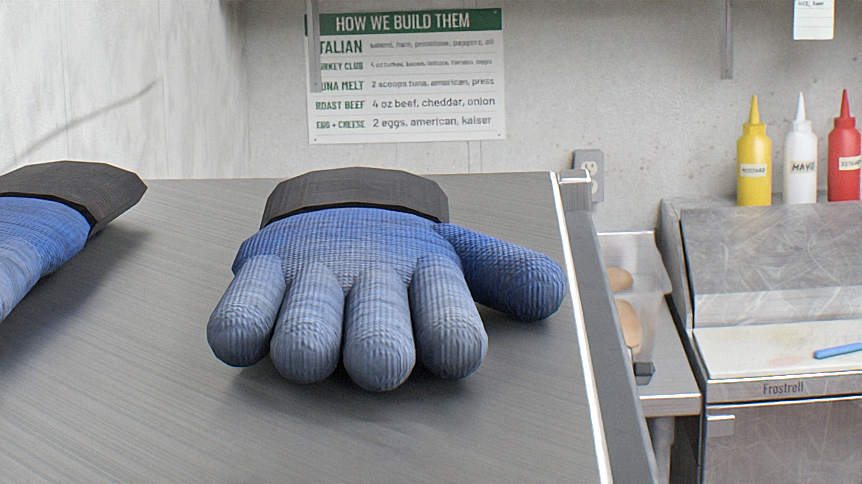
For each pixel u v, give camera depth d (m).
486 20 3.034
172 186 0.922
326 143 3.093
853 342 2.403
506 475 0.450
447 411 0.511
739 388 2.320
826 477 2.328
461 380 0.543
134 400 0.535
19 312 0.653
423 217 0.703
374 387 0.520
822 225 2.720
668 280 2.892
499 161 3.059
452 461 0.465
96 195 0.771
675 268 2.771
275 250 0.626
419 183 0.768
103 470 0.467
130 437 0.497
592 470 0.449
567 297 0.643
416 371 0.557
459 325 0.531
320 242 0.625
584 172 0.907
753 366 2.336
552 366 0.552
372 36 3.063
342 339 0.545
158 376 0.562
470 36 3.040
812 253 2.653
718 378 2.325
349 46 3.070
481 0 3.035
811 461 2.329
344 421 0.507
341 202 0.705
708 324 2.590
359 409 0.518
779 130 2.988
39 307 0.661
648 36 3.003
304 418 0.511
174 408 0.526
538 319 0.607
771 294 2.577
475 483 0.446
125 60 2.093
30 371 0.570
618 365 0.607
